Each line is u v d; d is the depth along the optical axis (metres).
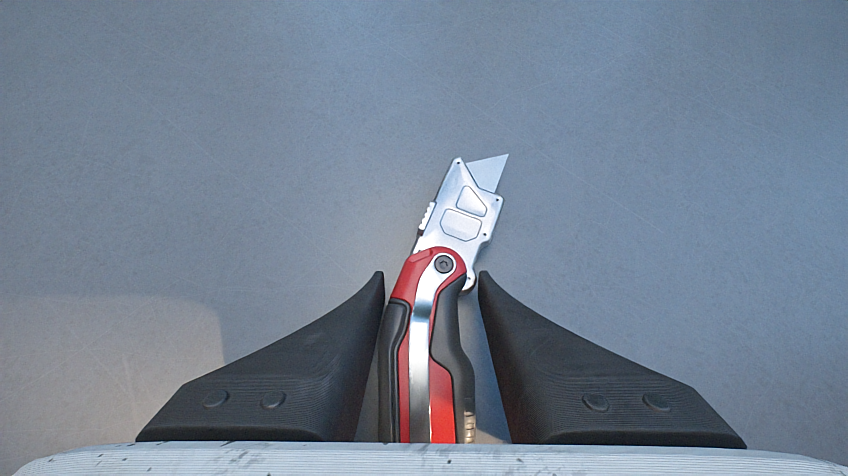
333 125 0.183
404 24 0.215
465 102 0.192
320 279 0.150
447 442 0.110
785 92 0.202
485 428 0.130
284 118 0.184
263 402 0.067
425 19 0.218
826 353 0.144
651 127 0.189
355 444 0.054
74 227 0.156
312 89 0.193
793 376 0.140
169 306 0.144
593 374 0.074
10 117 0.179
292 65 0.199
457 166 0.159
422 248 0.143
